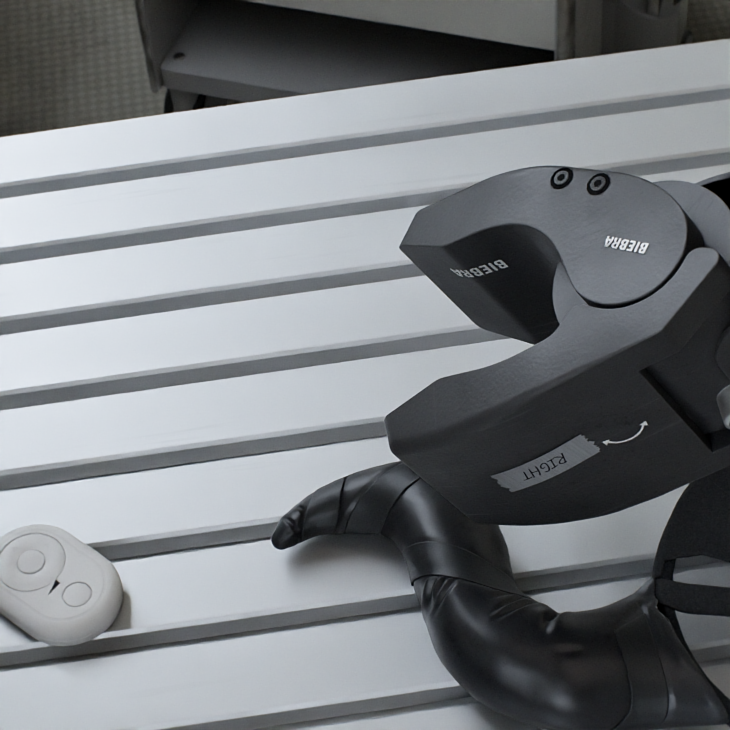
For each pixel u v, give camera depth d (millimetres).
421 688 700
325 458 771
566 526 742
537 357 601
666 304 583
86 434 787
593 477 635
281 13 1958
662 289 587
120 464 782
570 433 614
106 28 2143
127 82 2080
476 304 693
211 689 705
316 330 816
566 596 721
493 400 604
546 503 647
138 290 838
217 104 1986
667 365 600
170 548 758
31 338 824
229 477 768
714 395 616
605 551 733
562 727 663
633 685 660
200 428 785
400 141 900
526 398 597
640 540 735
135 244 869
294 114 906
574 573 732
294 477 766
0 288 845
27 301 838
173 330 822
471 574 689
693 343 594
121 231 863
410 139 900
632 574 738
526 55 1891
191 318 825
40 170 893
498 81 912
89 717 700
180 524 754
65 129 910
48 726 699
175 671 711
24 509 764
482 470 630
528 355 603
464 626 674
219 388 799
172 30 1930
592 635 668
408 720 691
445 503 712
